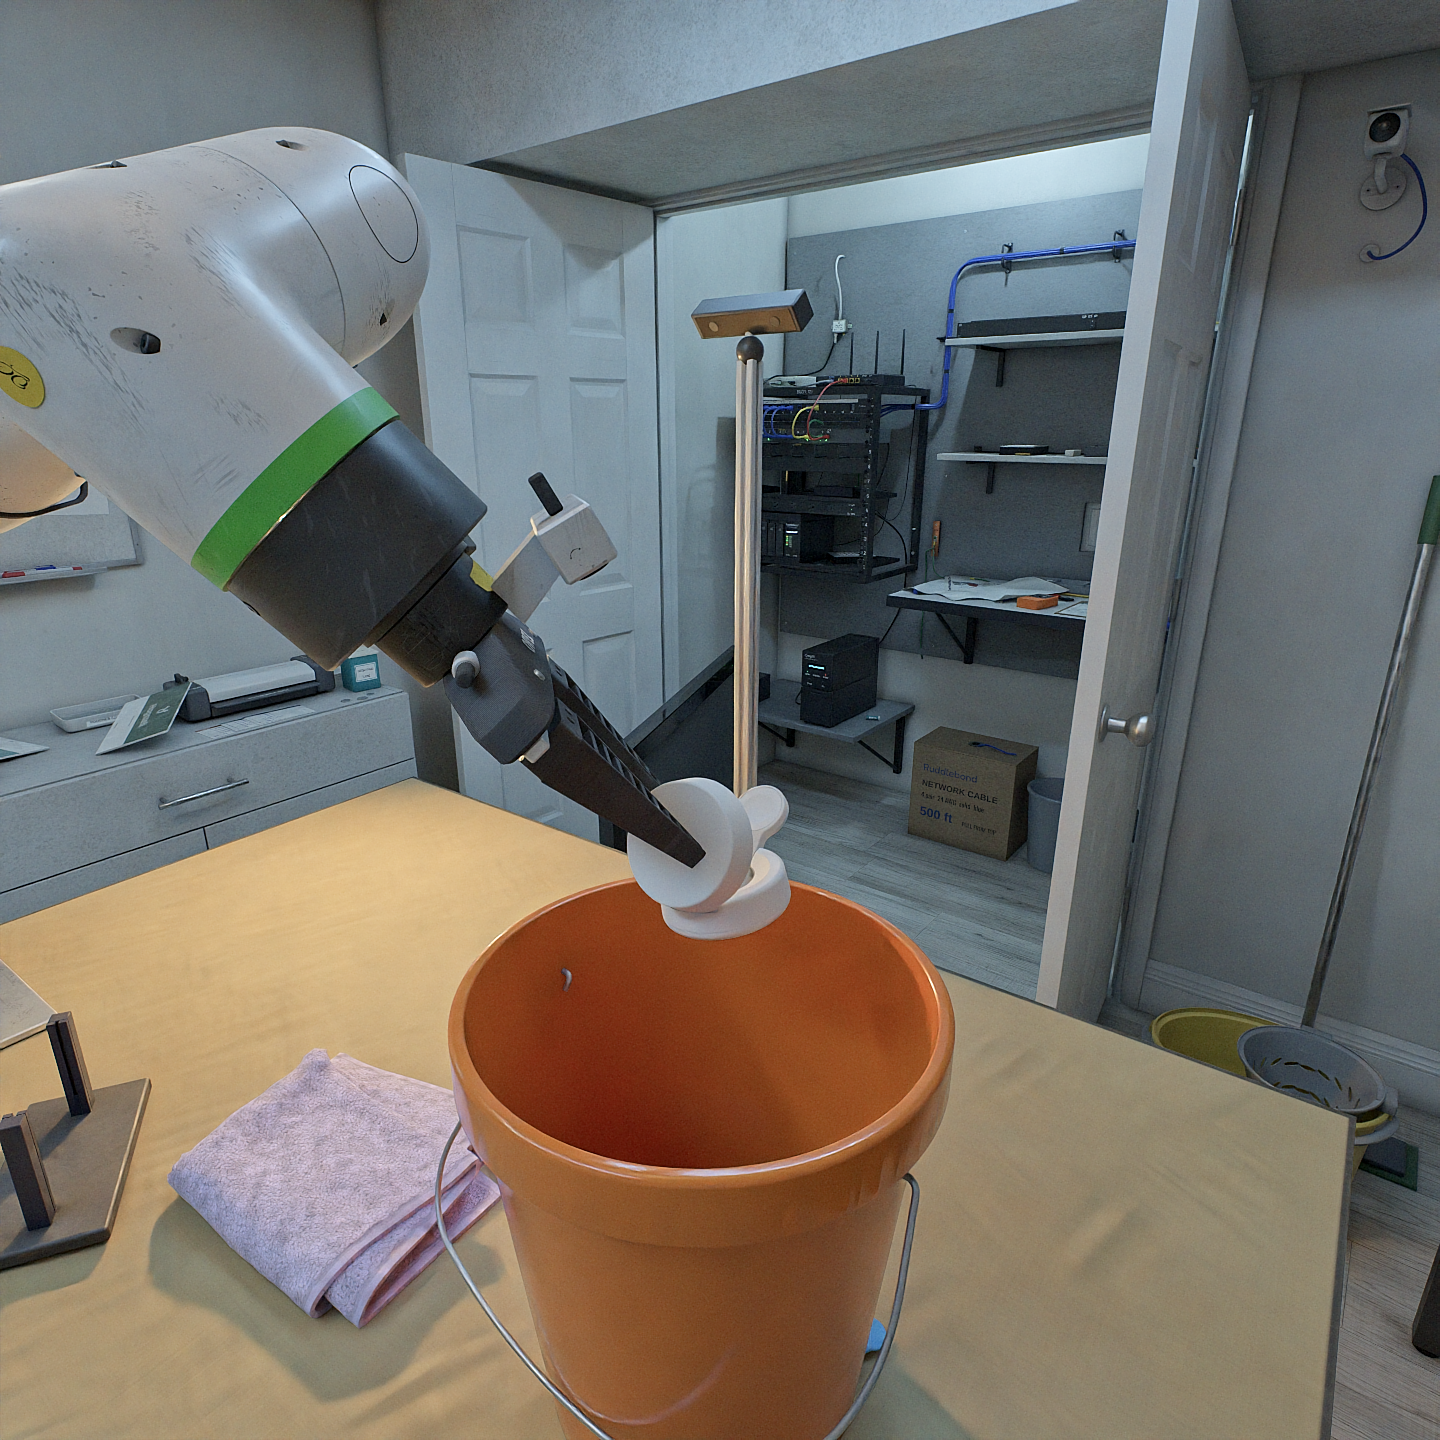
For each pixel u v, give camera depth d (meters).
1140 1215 0.669
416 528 0.350
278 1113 0.718
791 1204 0.365
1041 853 2.853
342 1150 0.688
